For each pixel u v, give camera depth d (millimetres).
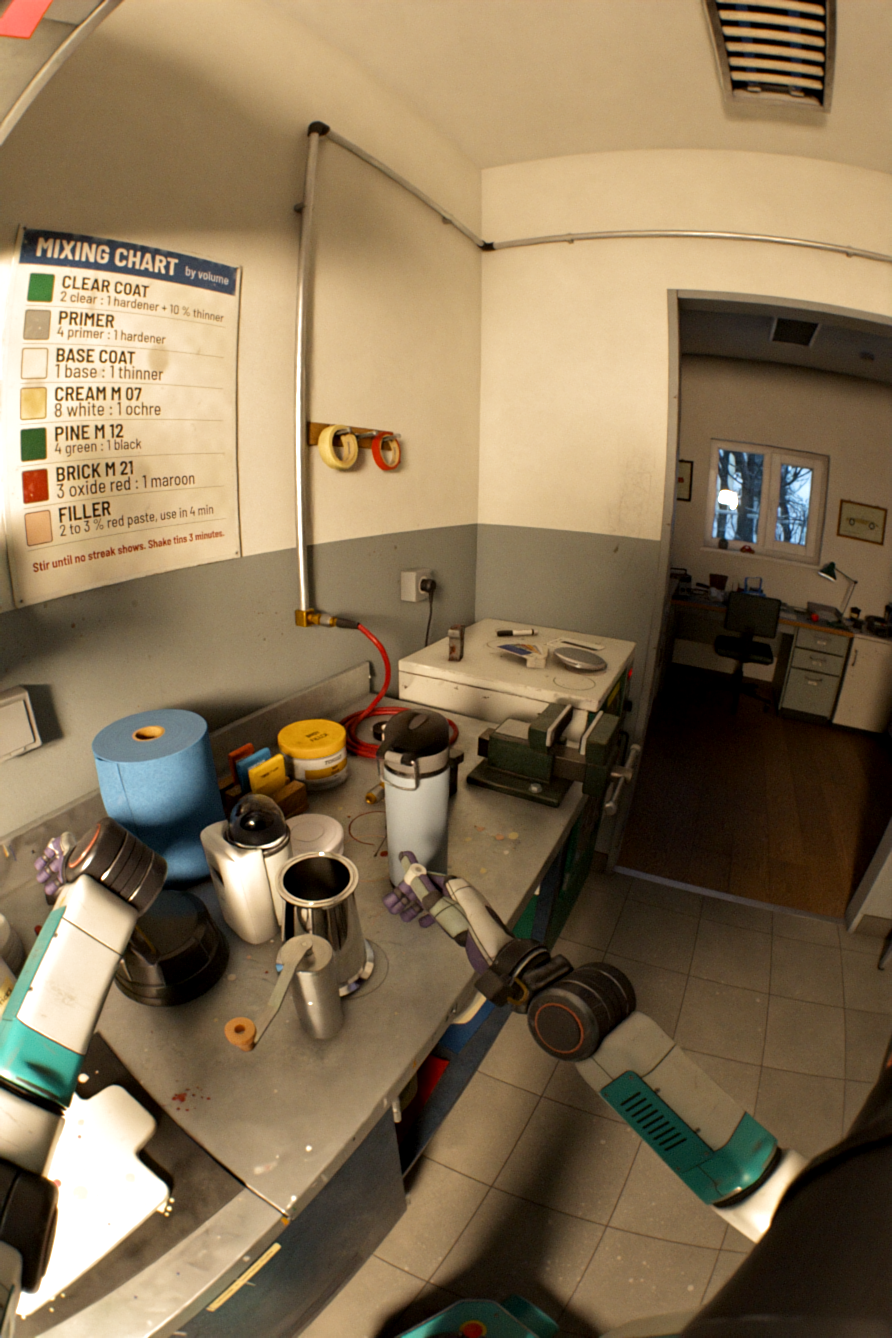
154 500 746
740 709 3514
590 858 1834
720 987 1379
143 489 723
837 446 3024
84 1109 319
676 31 432
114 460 663
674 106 750
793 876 1835
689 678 4120
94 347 568
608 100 796
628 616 1635
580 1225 731
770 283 1045
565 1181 852
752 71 466
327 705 1226
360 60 678
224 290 723
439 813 630
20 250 397
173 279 631
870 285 875
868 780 2487
